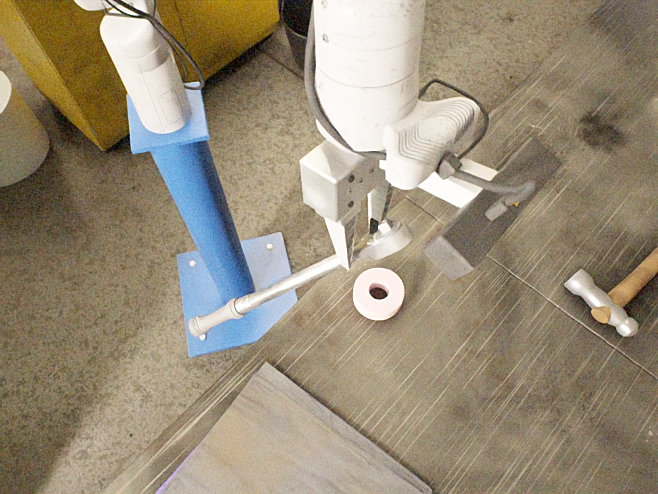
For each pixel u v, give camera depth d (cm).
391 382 67.6
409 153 33.8
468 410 65.8
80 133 202.0
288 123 202.9
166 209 184.9
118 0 65.8
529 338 70.2
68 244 178.7
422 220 79.1
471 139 86.4
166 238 179.3
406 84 34.2
